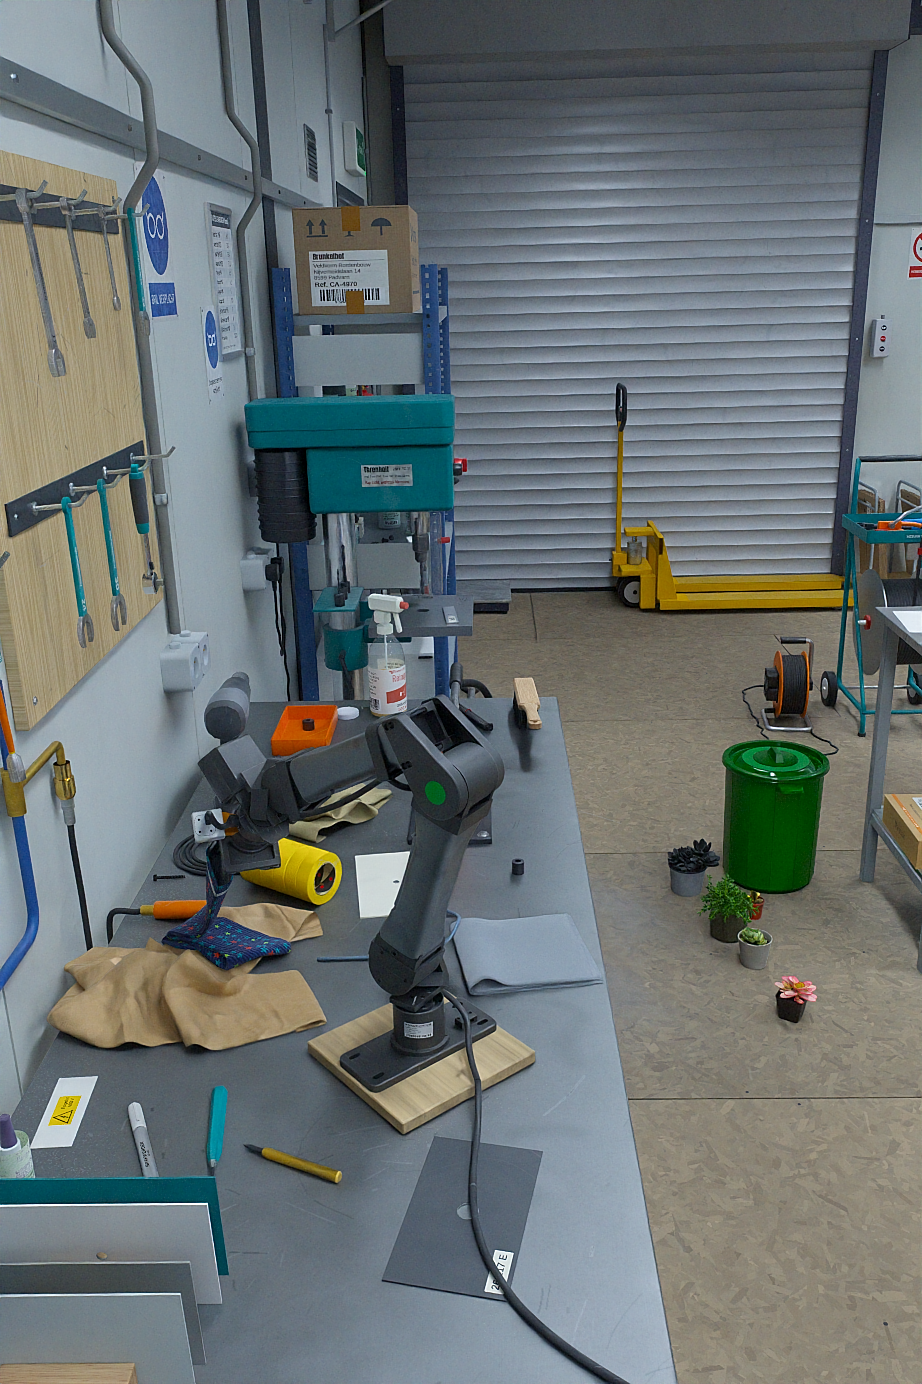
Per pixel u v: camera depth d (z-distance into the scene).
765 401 6.648
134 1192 1.060
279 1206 1.202
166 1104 1.355
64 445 1.626
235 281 2.800
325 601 2.786
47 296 1.422
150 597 2.024
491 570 7.000
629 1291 1.091
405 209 3.103
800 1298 2.159
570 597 6.917
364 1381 1.009
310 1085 1.381
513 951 1.634
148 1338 0.952
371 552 3.351
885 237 6.399
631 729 4.879
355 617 2.963
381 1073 1.358
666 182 6.280
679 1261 2.245
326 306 3.187
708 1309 2.141
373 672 2.504
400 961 1.352
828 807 4.124
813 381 6.608
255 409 2.735
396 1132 1.301
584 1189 1.213
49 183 1.589
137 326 2.011
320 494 2.814
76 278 1.539
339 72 5.026
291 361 3.159
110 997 1.515
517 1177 1.229
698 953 3.258
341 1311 1.078
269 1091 1.373
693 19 5.753
